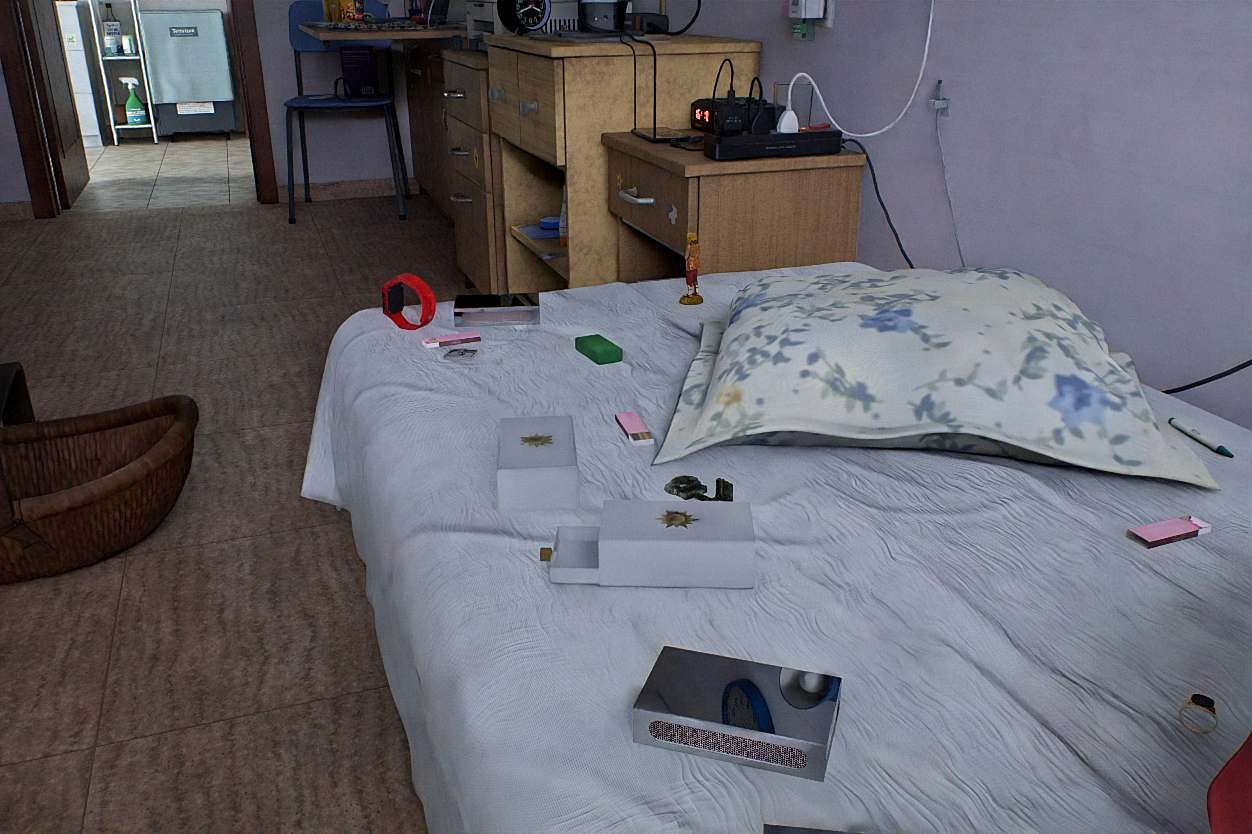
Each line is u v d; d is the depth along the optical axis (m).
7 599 1.625
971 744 0.622
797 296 1.133
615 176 2.058
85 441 1.860
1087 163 1.387
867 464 1.008
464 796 0.687
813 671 0.706
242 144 6.311
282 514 1.881
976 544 0.861
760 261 1.816
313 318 2.992
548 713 0.668
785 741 0.604
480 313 1.419
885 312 1.050
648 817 0.583
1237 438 1.061
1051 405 0.966
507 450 0.942
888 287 1.120
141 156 5.884
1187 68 1.222
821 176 1.798
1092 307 1.412
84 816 1.199
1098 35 1.341
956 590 0.757
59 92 4.584
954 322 1.025
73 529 1.607
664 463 1.014
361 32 2.948
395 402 1.175
